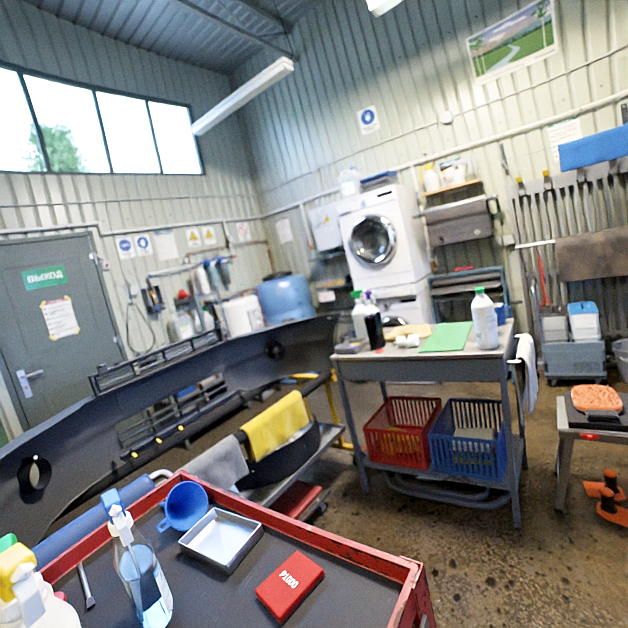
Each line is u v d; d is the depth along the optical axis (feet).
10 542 1.387
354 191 9.853
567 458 4.122
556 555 3.817
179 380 5.254
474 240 9.566
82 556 2.193
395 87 9.712
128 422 9.003
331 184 11.962
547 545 3.955
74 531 2.379
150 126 10.559
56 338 7.832
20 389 7.111
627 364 6.648
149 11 9.010
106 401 4.317
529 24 7.400
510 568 3.801
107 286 9.011
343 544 1.774
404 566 1.541
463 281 9.033
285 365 6.563
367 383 10.910
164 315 10.337
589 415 3.866
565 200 7.916
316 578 1.663
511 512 4.568
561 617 3.260
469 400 5.612
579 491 4.582
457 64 8.543
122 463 4.041
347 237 10.075
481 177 8.996
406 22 8.986
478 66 8.253
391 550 4.498
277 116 12.521
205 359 5.692
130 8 8.754
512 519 4.449
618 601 3.309
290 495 5.730
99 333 8.699
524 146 8.158
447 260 10.191
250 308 11.153
